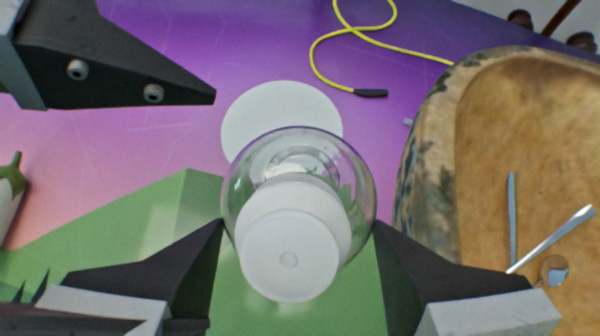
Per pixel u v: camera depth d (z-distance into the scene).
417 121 0.189
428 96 0.189
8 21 0.061
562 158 0.257
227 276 0.299
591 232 0.253
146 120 0.369
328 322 0.281
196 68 0.397
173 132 0.361
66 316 0.055
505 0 0.481
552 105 0.228
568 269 0.257
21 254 0.305
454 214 0.157
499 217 0.289
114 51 0.079
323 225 0.071
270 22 0.426
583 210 0.239
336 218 0.082
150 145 0.355
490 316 0.066
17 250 0.307
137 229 0.318
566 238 0.272
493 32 0.424
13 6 0.063
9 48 0.064
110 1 0.472
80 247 0.310
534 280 0.271
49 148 0.360
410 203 0.179
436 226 0.155
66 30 0.071
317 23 0.424
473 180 0.277
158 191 0.334
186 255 0.098
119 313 0.067
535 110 0.233
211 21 0.432
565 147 0.250
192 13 0.442
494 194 0.282
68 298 0.069
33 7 0.067
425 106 0.186
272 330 0.279
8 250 0.307
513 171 0.268
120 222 0.321
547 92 0.222
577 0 0.433
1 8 0.061
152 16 0.445
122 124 0.368
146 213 0.324
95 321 0.059
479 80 0.210
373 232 0.132
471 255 0.284
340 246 0.083
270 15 0.432
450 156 0.169
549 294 0.263
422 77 0.385
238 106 0.372
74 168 0.347
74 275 0.080
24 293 0.288
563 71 0.208
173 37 0.423
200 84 0.095
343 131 0.356
